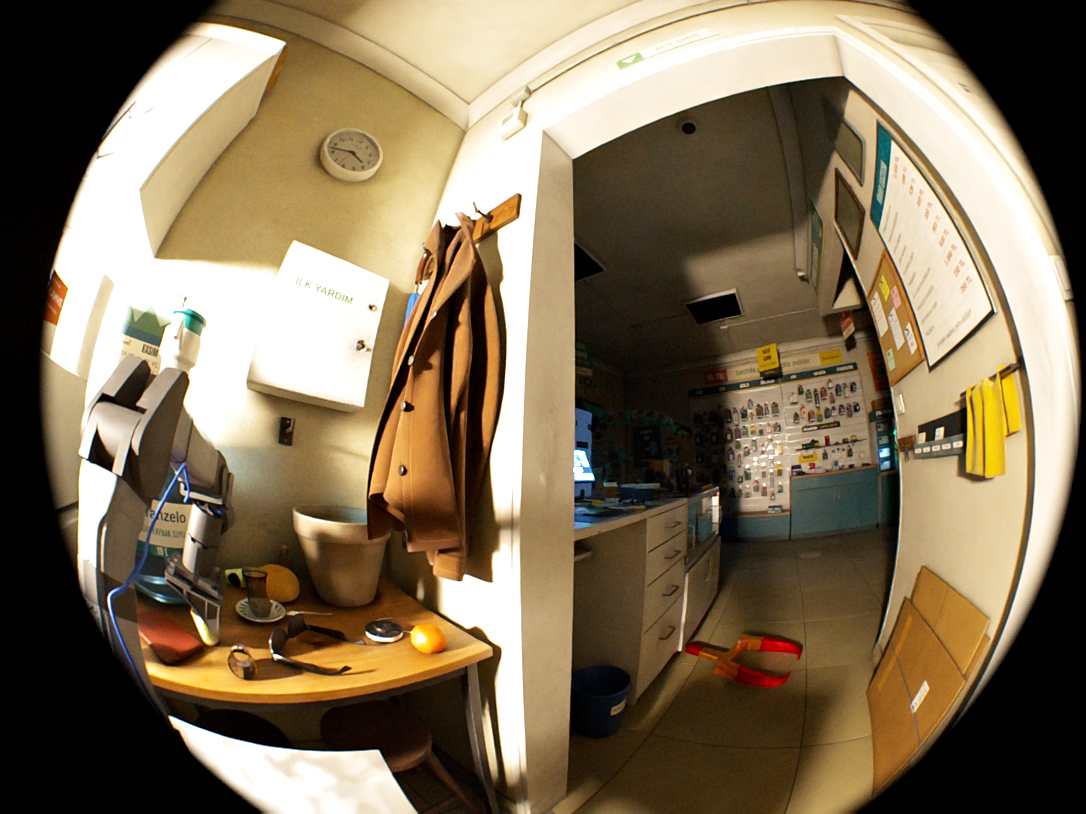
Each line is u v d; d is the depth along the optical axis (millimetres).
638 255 2551
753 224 1994
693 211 1980
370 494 482
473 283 675
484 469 591
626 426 5572
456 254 666
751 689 805
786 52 366
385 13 550
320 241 743
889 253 673
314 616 402
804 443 3691
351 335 713
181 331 264
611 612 1012
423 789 318
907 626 391
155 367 319
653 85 612
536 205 699
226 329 508
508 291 677
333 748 209
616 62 688
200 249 415
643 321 3750
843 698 455
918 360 625
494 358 606
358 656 328
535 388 600
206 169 354
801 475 3386
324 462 708
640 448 5315
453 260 652
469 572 568
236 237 510
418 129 1058
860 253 971
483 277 676
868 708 303
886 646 510
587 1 645
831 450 3406
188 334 321
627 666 900
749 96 1005
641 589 975
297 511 539
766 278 2650
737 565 2729
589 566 1120
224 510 273
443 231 687
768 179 1543
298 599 442
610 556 1081
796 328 3597
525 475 542
